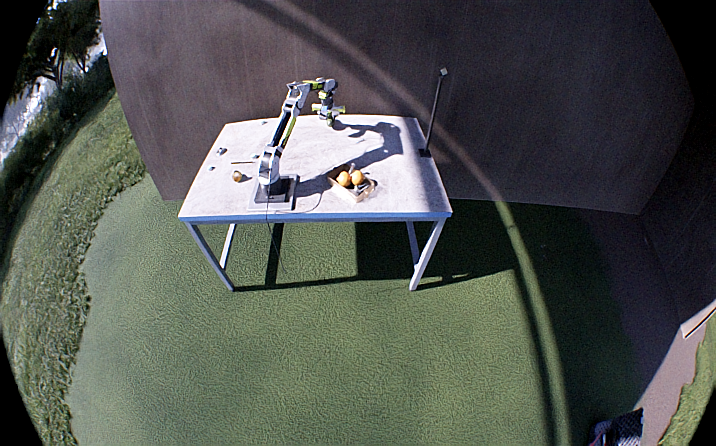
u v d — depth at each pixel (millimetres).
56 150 3201
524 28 1033
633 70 905
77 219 1598
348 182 1065
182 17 854
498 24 1054
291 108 935
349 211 1016
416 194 1101
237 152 1224
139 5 635
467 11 1027
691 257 1046
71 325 899
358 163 1201
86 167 2304
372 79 1382
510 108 1492
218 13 923
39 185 1994
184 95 1254
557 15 887
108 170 2225
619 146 1574
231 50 1122
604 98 1240
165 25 842
